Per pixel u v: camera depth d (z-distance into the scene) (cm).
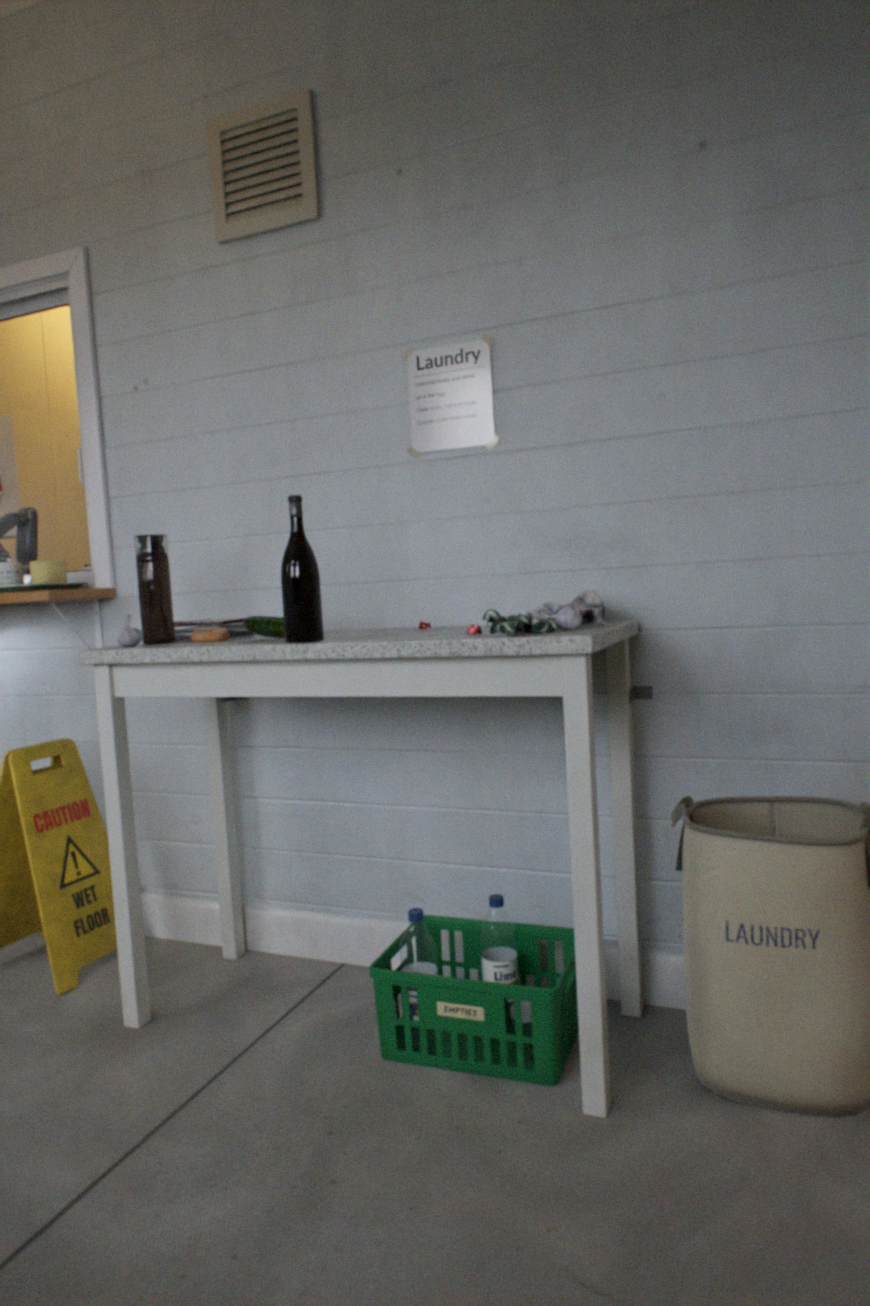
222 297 225.2
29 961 239.0
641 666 191.3
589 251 187.9
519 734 203.8
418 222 202.5
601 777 197.0
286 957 232.1
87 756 257.5
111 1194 143.0
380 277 207.5
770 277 174.5
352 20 204.5
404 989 175.1
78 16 235.2
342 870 226.3
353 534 216.3
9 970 233.9
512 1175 142.1
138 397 238.6
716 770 187.0
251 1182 144.0
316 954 229.8
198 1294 121.5
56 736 261.7
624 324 186.3
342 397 214.2
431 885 216.5
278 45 212.6
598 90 184.2
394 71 201.5
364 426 212.5
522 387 196.5
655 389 185.0
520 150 191.8
